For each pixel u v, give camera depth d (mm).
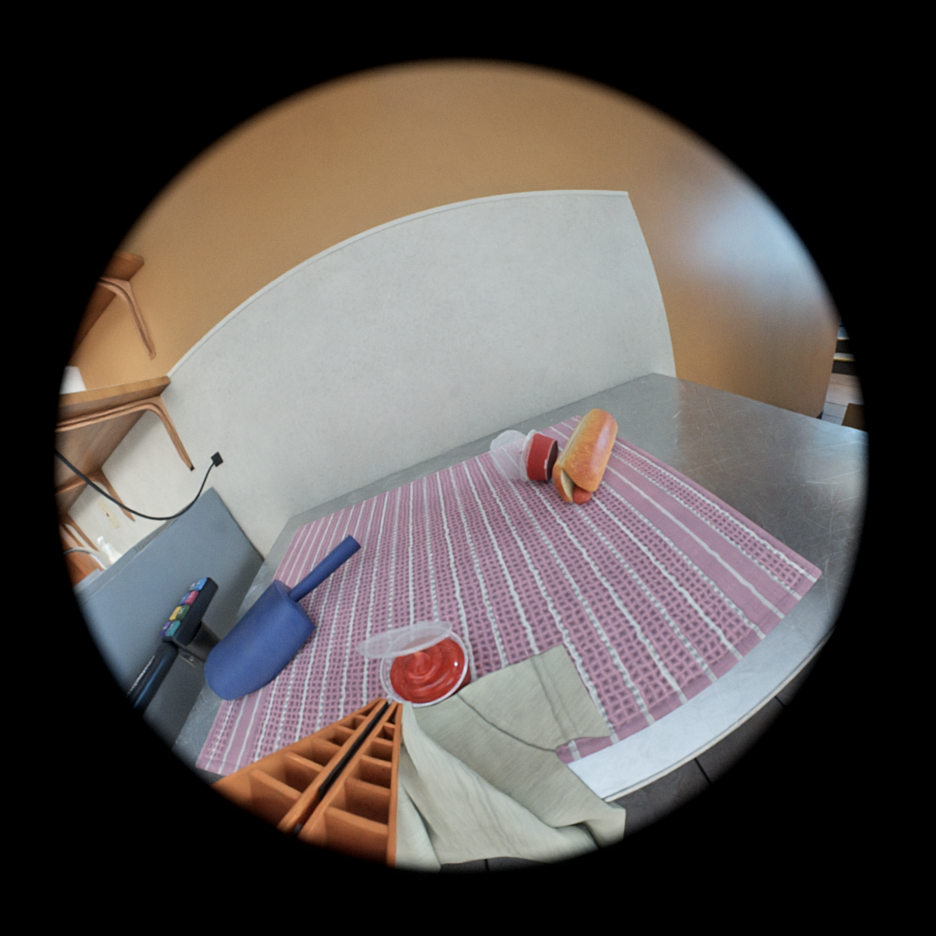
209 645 233
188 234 253
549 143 290
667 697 85
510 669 141
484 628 184
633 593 157
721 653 86
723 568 129
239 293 344
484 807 58
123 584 188
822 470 122
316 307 393
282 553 399
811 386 682
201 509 416
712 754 267
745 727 270
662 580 153
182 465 444
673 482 228
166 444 414
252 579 496
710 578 130
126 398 261
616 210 363
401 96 217
